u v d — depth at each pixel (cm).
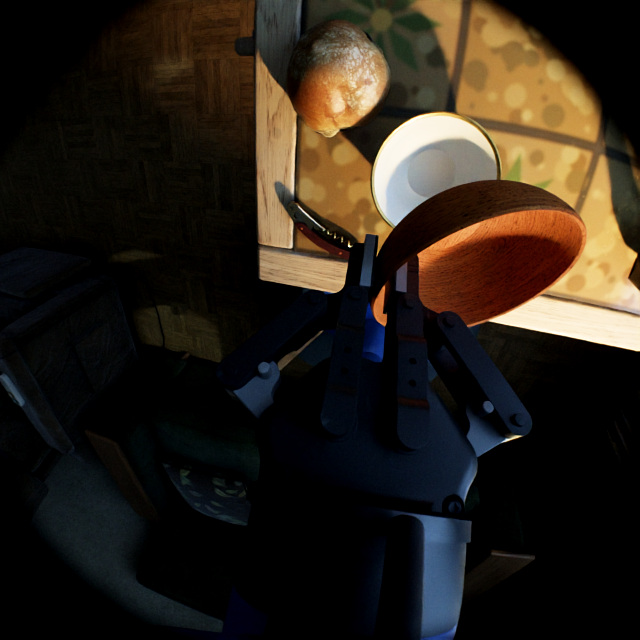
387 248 15.6
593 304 34.8
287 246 41.6
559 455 132.2
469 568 91.8
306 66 25.6
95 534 150.1
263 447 11.2
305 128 33.6
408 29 26.3
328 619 6.5
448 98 28.6
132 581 133.5
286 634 5.9
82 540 145.7
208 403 128.4
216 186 109.4
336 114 28.0
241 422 122.5
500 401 11.8
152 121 102.4
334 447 11.1
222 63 87.7
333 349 12.4
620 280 32.2
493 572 88.8
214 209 114.3
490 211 12.2
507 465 109.9
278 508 8.5
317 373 12.5
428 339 14.4
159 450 137.0
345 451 11.0
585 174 28.3
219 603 118.2
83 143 113.2
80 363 119.1
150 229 126.3
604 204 29.0
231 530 141.6
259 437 11.4
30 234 148.0
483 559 85.4
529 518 152.2
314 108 27.7
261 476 10.8
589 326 36.0
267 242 42.0
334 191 36.4
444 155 30.8
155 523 154.0
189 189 112.6
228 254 122.8
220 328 144.9
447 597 7.2
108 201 124.5
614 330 35.2
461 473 10.6
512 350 112.0
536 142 28.3
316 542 7.6
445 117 25.9
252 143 98.6
